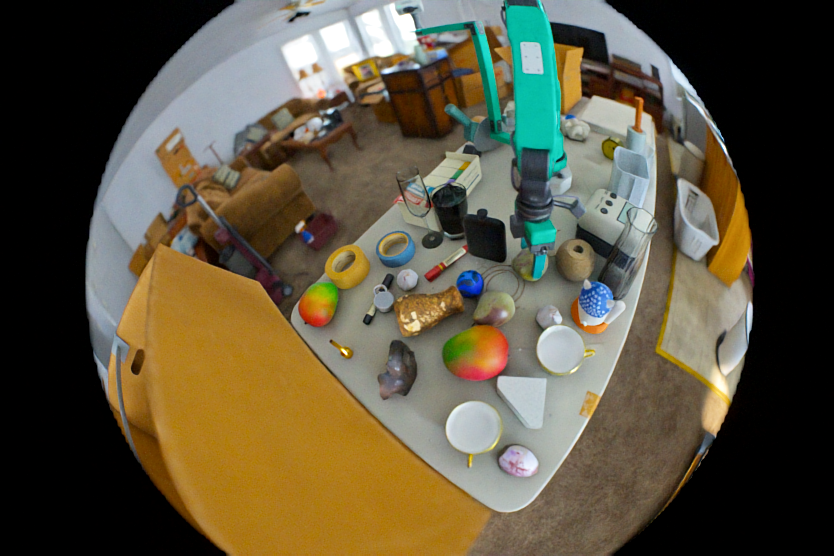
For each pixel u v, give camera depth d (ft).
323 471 0.578
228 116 10.495
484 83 2.187
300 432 0.684
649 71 4.842
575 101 3.347
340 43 12.796
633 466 2.225
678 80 3.430
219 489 0.300
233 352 0.829
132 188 7.126
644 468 2.089
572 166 2.466
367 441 0.838
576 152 2.599
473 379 1.451
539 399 1.262
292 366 1.039
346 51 13.503
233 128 11.165
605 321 1.409
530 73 0.977
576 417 1.247
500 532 2.373
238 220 5.411
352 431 0.851
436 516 0.583
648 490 1.764
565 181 2.161
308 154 11.595
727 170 1.705
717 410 1.626
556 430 1.246
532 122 1.090
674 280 3.527
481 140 2.765
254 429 0.566
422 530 0.501
